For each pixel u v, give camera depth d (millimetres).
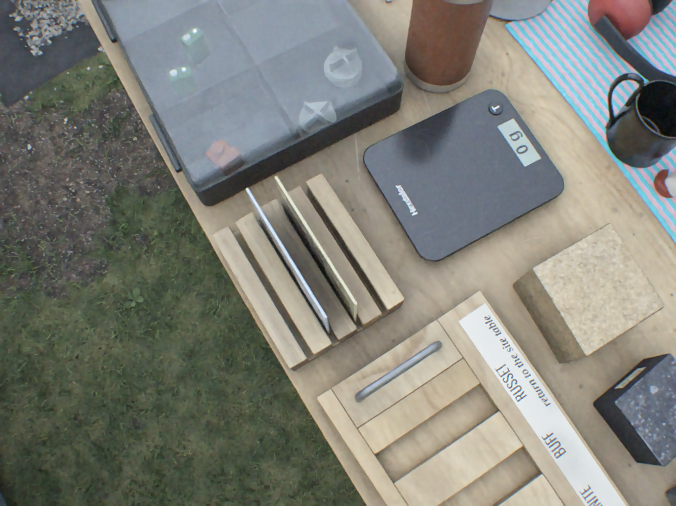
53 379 1474
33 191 1618
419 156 689
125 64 750
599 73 736
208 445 1428
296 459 1419
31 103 1696
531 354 644
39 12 1797
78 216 1596
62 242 1576
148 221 1587
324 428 626
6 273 1552
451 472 589
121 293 1534
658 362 582
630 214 687
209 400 1459
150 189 1613
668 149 649
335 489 1399
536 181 680
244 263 634
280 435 1435
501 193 676
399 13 765
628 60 713
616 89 729
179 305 1525
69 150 1651
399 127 719
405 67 731
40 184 1623
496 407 611
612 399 581
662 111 686
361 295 623
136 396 1462
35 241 1578
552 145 712
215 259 1557
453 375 616
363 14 765
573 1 767
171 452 1425
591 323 572
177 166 647
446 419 618
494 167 685
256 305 622
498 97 710
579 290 581
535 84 735
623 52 708
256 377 1474
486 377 615
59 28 1777
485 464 591
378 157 689
